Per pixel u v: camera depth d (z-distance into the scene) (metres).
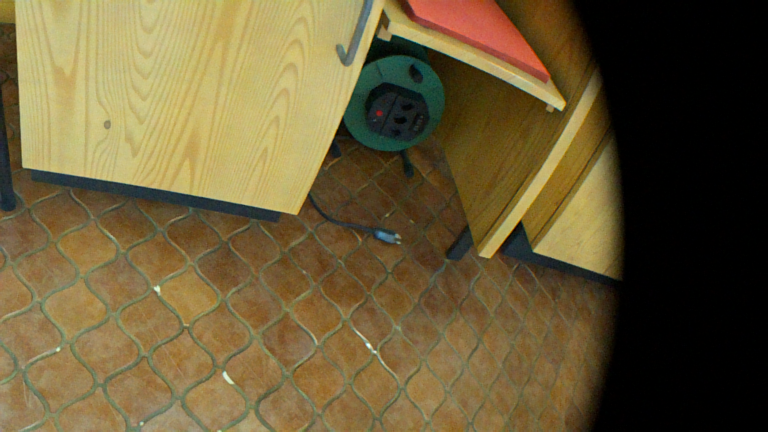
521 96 0.599
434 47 0.518
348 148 1.044
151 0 0.598
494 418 0.653
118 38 0.653
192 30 0.615
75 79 0.721
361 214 0.936
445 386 0.709
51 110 0.775
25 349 0.809
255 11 0.568
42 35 0.677
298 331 0.801
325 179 0.991
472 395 0.688
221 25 0.597
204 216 0.944
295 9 0.547
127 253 0.905
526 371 0.690
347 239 0.902
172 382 0.766
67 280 0.877
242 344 0.795
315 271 0.865
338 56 0.574
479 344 0.744
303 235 0.911
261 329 0.809
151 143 0.778
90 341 0.812
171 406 0.746
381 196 0.962
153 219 0.944
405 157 1.003
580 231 0.638
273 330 0.805
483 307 0.788
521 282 0.810
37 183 0.999
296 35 0.574
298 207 0.796
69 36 0.668
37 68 0.721
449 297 0.811
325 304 0.826
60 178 0.979
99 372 0.782
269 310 0.827
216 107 0.697
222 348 0.794
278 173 0.755
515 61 0.486
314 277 0.858
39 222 0.948
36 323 0.834
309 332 0.799
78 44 0.675
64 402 0.757
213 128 0.726
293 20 0.559
